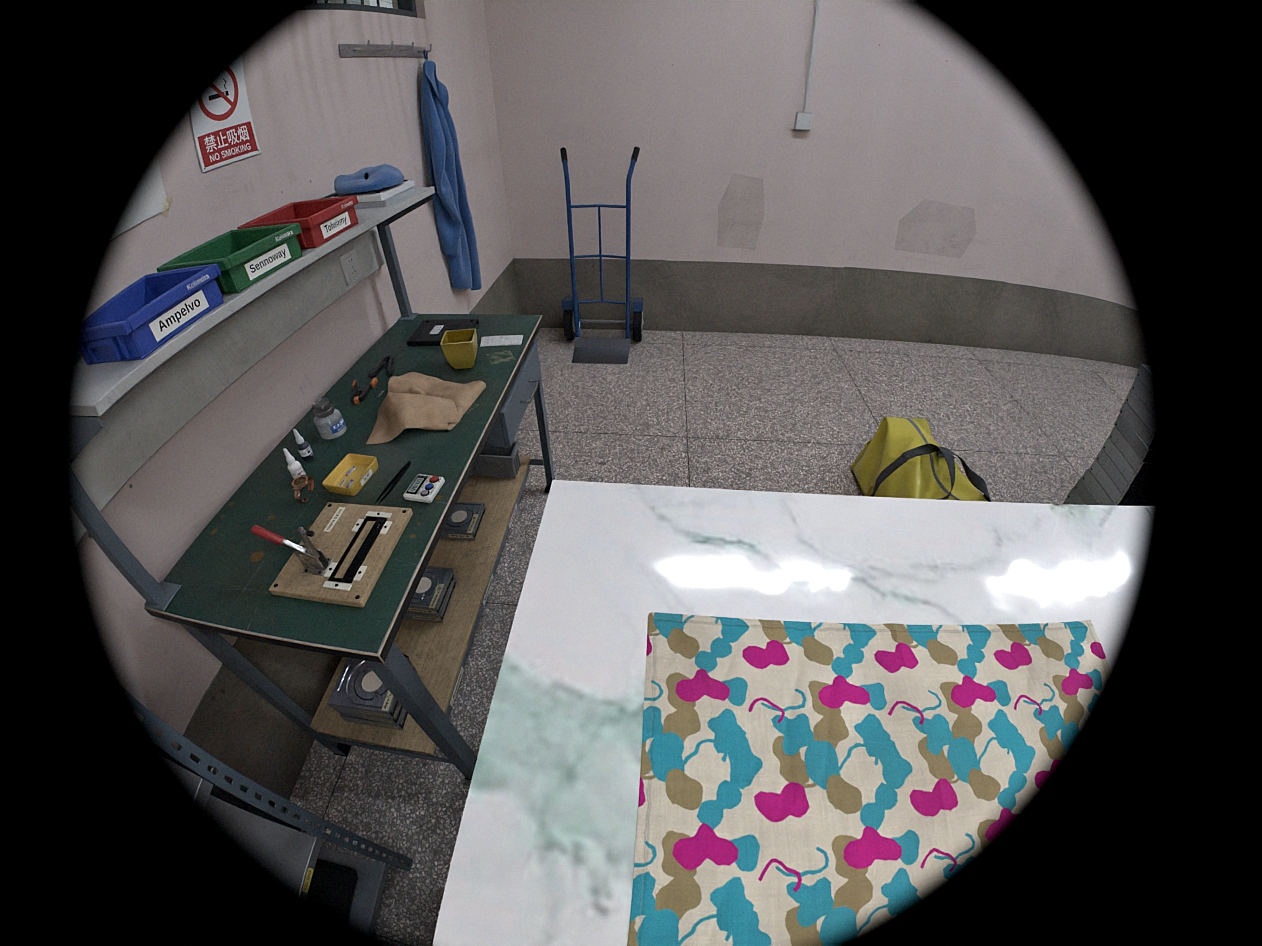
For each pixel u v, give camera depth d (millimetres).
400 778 1202
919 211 2581
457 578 1509
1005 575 627
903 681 520
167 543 830
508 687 534
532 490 2071
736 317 3147
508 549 1823
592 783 455
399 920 928
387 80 1443
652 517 733
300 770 1194
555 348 3087
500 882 386
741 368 2849
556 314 3255
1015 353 3019
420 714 884
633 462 2203
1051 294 2753
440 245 1988
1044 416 2444
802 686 526
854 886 367
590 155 2598
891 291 2912
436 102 1676
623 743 486
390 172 1132
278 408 1139
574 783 455
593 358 2967
